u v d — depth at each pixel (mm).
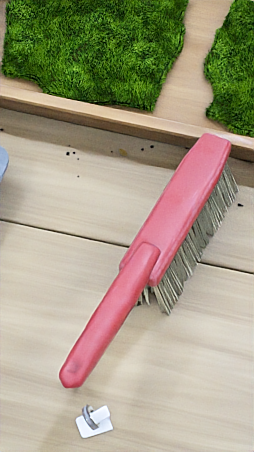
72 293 1130
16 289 1133
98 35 1278
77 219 1175
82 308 1122
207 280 1137
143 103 1233
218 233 1166
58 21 1292
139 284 1055
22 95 1213
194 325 1112
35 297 1128
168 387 1078
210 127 1225
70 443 1049
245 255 1152
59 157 1216
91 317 1034
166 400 1071
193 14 1309
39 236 1165
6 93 1215
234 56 1263
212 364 1090
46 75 1249
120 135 1231
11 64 1258
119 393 1075
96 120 1217
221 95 1234
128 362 1091
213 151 1143
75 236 1170
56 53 1268
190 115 1234
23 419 1062
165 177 1202
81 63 1262
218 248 1157
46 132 1233
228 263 1147
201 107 1239
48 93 1246
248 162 1212
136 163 1211
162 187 1195
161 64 1260
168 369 1087
